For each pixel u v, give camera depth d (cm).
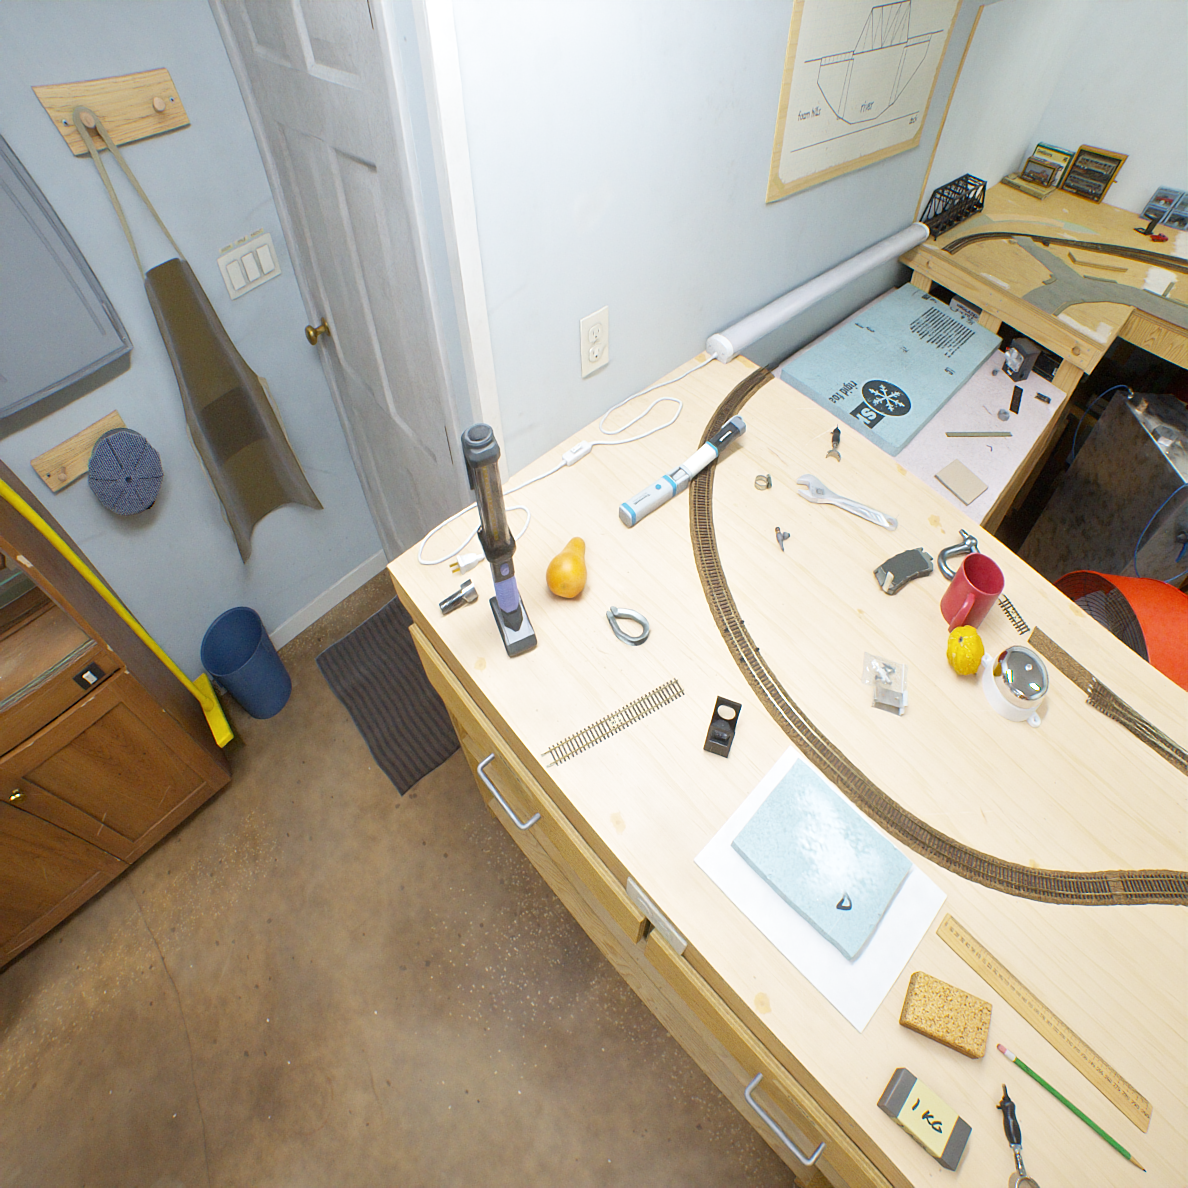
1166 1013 66.7
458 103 68.9
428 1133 142.4
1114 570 180.7
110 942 164.6
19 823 135.0
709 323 137.2
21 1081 145.3
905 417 151.1
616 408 130.4
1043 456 237.7
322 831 188.4
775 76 103.9
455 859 184.8
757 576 106.3
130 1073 146.0
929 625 100.5
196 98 114.2
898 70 128.1
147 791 164.0
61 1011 153.9
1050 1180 58.5
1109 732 88.3
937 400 155.6
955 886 77.3
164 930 167.7
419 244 89.1
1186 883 74.6
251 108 119.3
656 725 92.0
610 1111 146.5
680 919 77.1
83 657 129.2
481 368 98.8
